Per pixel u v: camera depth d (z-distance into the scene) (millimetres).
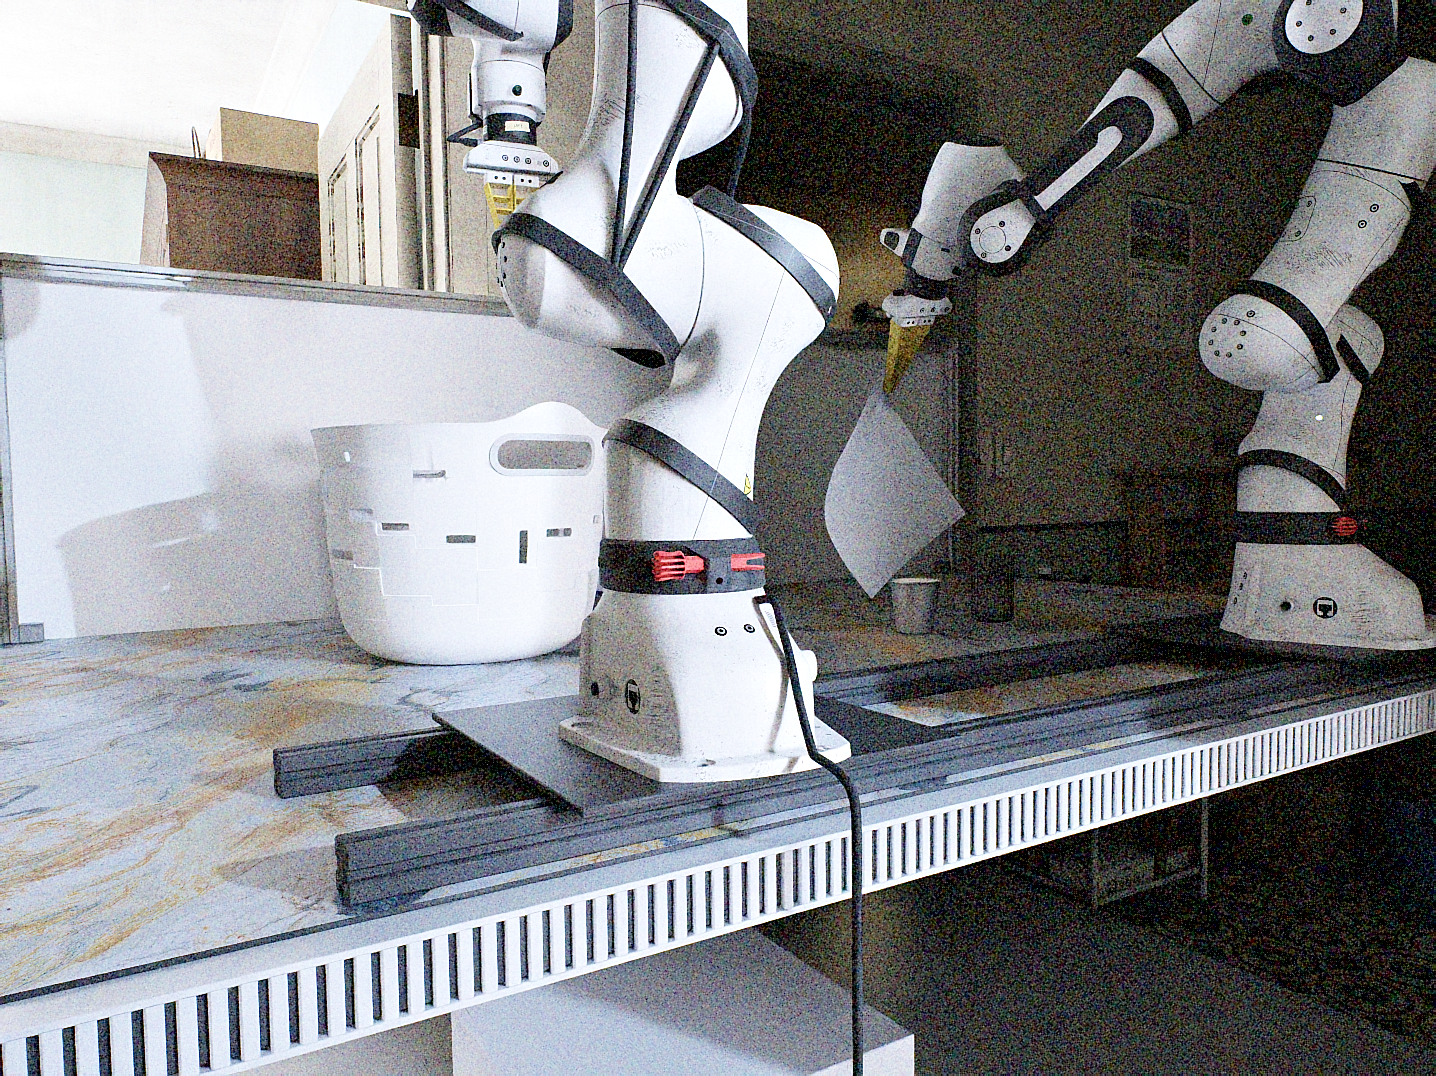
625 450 713
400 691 1086
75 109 4690
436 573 1171
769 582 2192
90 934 497
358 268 2313
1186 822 3072
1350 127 1065
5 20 3801
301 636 1505
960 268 1404
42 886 558
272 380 1657
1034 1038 1649
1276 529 1146
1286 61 1053
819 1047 1124
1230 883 2851
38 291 1486
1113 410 2840
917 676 1018
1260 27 1105
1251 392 3162
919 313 1451
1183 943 2486
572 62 1992
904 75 2391
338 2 3459
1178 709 897
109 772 785
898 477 1597
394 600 1184
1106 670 1155
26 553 1492
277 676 1183
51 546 1508
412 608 1181
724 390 711
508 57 1194
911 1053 1147
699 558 690
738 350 715
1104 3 2752
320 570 1708
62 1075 425
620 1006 1218
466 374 1825
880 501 1595
